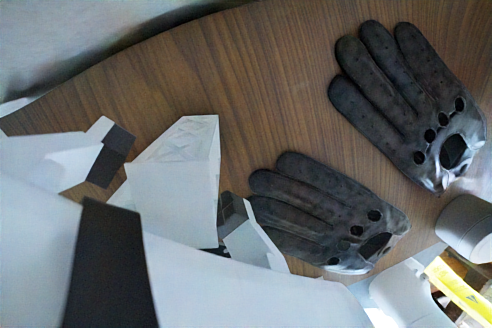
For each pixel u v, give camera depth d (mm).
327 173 162
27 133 131
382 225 185
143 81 128
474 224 177
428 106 141
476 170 195
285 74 135
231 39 123
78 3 68
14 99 134
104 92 128
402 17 121
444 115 149
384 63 129
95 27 93
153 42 119
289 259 214
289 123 150
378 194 189
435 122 145
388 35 120
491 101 157
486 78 146
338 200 180
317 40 127
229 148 154
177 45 121
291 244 191
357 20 121
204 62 127
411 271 420
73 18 76
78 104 128
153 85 130
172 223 67
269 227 185
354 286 472
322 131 155
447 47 132
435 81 134
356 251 198
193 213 66
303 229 184
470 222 181
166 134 94
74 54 113
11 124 127
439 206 213
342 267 209
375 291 460
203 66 128
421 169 162
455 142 163
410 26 117
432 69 130
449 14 121
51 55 98
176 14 125
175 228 68
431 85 137
